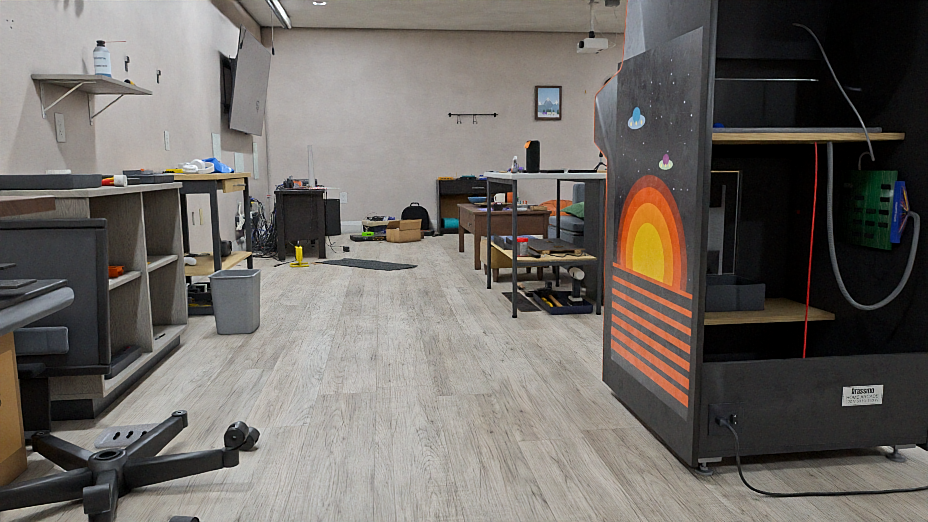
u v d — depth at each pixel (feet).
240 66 17.884
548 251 11.806
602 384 7.802
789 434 5.445
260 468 5.696
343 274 15.907
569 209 14.989
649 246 6.087
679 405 5.547
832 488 5.266
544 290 13.320
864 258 6.294
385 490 5.291
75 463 5.369
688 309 5.337
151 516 4.925
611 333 7.174
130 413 6.998
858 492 5.160
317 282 14.835
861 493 5.159
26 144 8.088
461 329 10.473
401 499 5.147
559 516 4.879
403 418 6.798
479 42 25.486
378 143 25.521
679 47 5.375
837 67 6.596
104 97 10.416
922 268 5.618
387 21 23.725
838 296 6.668
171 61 13.829
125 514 4.956
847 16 6.437
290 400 7.349
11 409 5.493
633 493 5.211
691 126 5.203
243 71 18.321
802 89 6.867
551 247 12.209
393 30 25.016
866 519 4.804
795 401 5.410
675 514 4.894
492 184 25.001
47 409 6.497
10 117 7.754
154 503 5.116
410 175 25.848
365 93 25.202
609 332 7.242
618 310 6.940
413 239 22.634
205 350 9.388
